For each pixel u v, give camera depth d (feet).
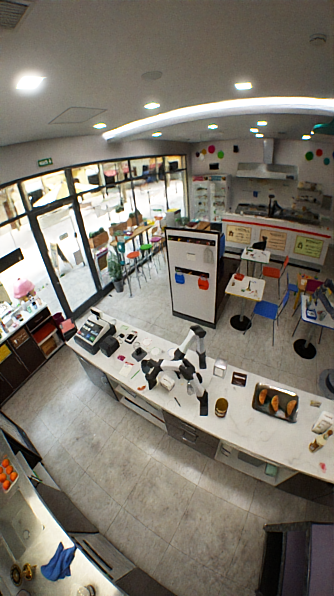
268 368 8.758
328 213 17.386
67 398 8.521
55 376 9.570
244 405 4.721
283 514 4.281
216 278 9.486
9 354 8.080
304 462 3.332
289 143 16.172
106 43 2.525
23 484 3.383
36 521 3.150
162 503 5.145
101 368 6.157
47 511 3.001
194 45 2.950
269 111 6.651
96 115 7.050
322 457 3.288
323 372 7.797
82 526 3.761
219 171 21.816
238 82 4.933
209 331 11.198
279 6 1.534
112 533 4.419
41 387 9.022
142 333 7.269
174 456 6.362
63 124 6.951
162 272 17.274
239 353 9.721
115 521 4.715
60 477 5.749
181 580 3.340
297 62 3.113
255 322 11.295
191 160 22.770
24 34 1.580
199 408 4.844
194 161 22.689
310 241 14.004
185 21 2.164
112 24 2.028
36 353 9.507
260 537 3.940
